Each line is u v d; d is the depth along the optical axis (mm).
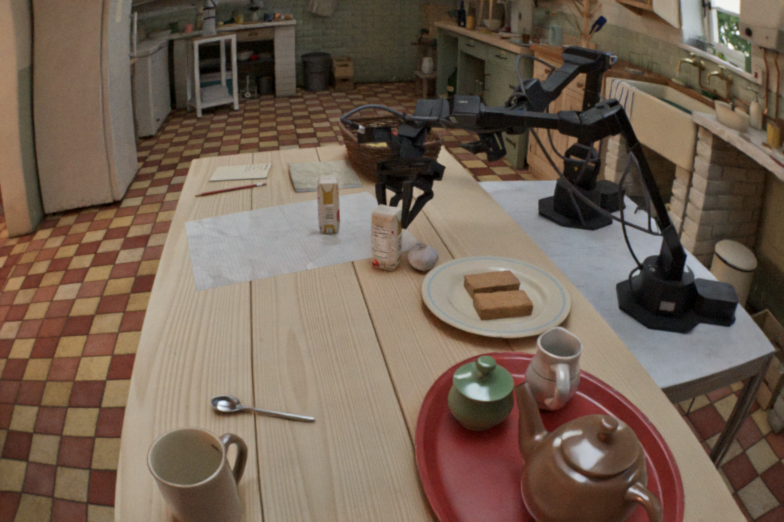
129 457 576
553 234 1334
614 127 873
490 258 972
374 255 966
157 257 2645
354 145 1371
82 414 1644
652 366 887
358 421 659
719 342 935
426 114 952
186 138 4499
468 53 4382
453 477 580
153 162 3968
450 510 536
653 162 2737
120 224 2993
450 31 4728
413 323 839
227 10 5581
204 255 1016
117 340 2038
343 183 1319
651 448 587
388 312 864
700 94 2419
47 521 1169
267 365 747
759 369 905
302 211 1190
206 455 527
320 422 656
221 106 5519
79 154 2988
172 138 4528
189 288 914
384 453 614
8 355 1856
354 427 650
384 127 905
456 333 818
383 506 547
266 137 4422
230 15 5621
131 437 606
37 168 2979
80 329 2082
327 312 862
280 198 1253
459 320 810
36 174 2966
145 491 534
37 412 1601
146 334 795
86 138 2954
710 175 1945
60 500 1267
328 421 658
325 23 5935
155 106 4556
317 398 693
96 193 3144
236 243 1059
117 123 3103
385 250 953
